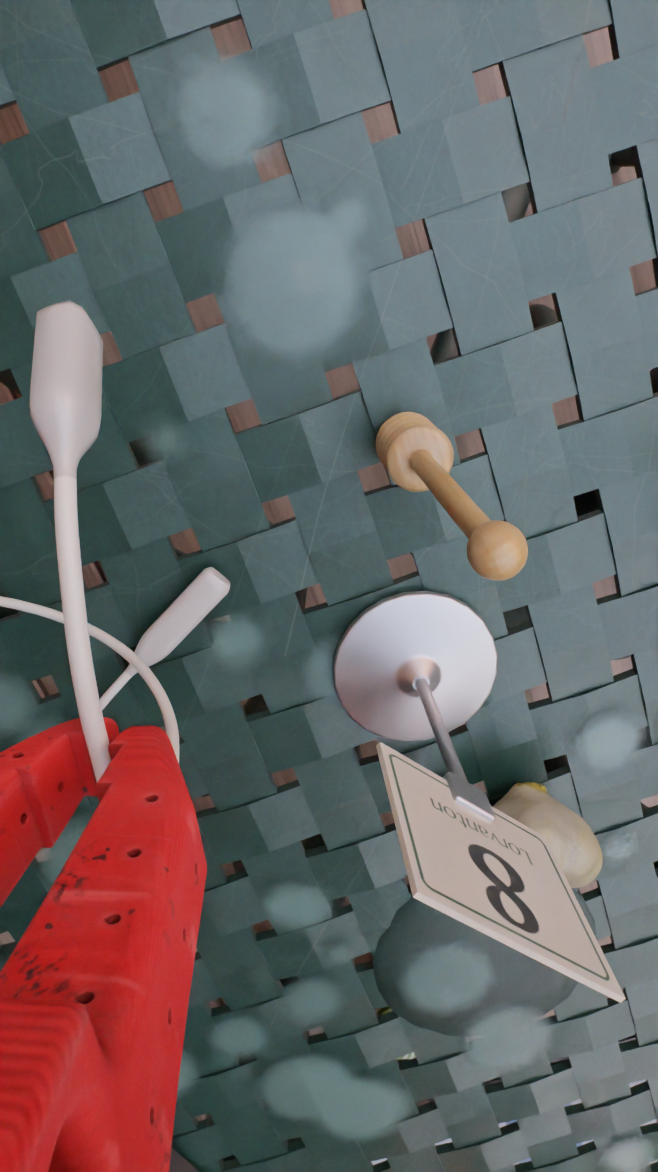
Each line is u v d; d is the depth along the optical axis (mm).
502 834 210
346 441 262
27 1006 59
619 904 340
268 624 283
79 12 215
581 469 271
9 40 215
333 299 243
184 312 244
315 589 1063
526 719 304
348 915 332
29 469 258
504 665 295
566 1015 363
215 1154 379
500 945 341
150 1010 73
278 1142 379
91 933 79
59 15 214
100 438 255
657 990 361
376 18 220
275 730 298
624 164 861
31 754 111
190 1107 367
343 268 240
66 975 74
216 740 297
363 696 287
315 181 234
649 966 354
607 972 180
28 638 278
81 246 236
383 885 326
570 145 235
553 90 229
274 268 239
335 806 311
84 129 224
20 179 228
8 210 230
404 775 203
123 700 288
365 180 234
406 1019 354
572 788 318
